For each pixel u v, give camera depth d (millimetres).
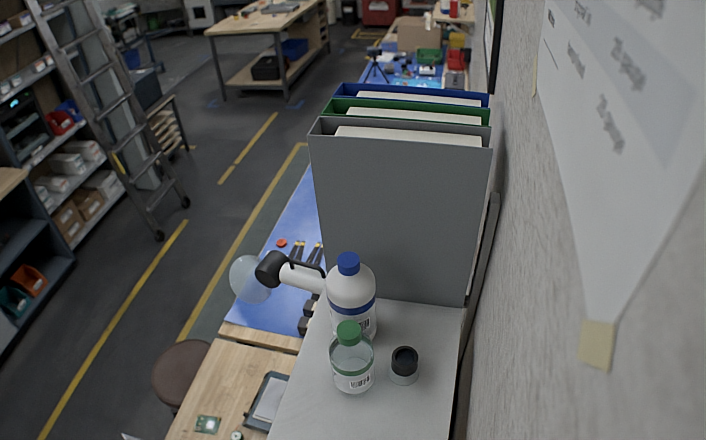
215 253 2821
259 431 1139
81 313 2474
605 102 176
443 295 655
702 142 94
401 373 561
